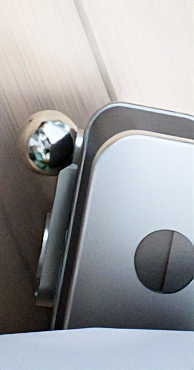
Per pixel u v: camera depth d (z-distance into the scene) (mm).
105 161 106
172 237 107
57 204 144
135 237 106
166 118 134
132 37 157
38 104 154
